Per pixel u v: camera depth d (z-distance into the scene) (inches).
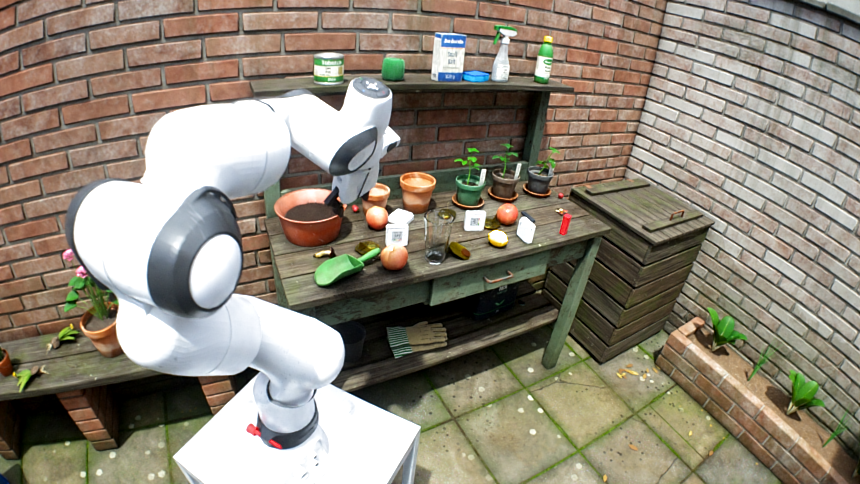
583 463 61.75
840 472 46.18
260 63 48.09
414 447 35.96
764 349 69.07
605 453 63.44
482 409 70.51
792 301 63.07
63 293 46.83
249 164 16.59
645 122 88.27
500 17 60.75
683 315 86.97
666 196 83.58
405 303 52.17
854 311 51.29
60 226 43.31
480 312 72.11
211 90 46.66
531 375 78.28
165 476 50.30
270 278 64.47
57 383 40.67
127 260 12.01
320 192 55.89
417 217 60.48
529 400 72.94
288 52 49.33
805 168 57.98
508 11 60.82
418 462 60.40
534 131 72.27
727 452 62.35
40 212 40.63
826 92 51.06
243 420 33.38
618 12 71.37
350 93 26.55
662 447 64.25
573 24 67.78
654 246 66.63
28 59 31.82
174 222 12.31
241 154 16.00
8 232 38.64
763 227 67.35
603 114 82.65
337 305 47.03
